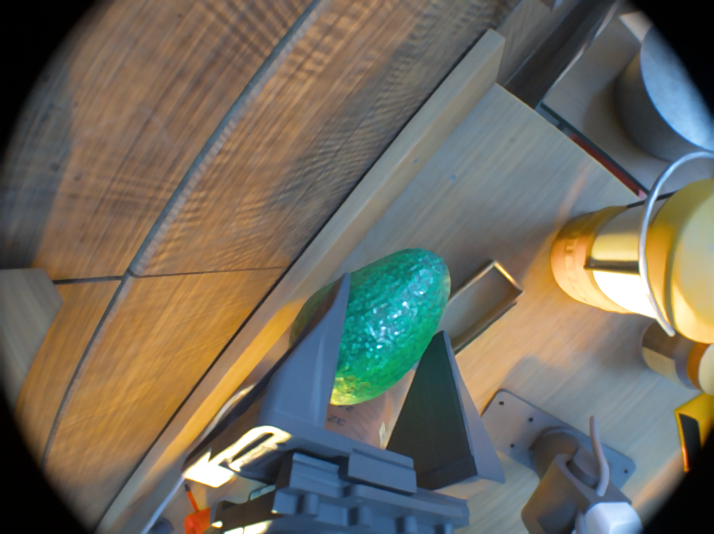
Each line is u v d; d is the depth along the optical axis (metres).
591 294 0.289
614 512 0.217
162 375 0.297
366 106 0.242
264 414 0.093
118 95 0.103
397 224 0.411
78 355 0.177
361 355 0.158
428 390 0.174
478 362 0.394
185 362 0.320
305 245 0.352
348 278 0.159
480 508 0.400
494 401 0.382
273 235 0.276
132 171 0.130
